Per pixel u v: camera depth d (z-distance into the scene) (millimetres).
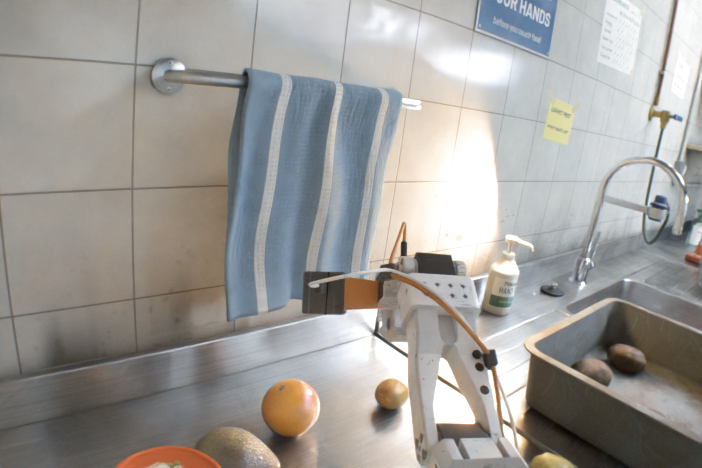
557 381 642
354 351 807
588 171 1312
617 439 574
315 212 606
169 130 540
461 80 837
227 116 582
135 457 369
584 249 1282
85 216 507
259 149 535
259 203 555
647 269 1559
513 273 997
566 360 799
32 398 508
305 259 628
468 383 293
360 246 681
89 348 553
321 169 589
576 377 603
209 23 528
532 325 999
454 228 960
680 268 1633
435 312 314
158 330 610
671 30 1441
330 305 375
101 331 559
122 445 513
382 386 648
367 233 681
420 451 261
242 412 610
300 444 566
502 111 947
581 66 1112
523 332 961
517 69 938
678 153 1933
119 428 540
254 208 554
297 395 555
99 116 485
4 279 468
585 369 735
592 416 602
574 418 627
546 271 1284
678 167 1919
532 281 1244
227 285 557
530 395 688
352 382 714
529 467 562
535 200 1149
